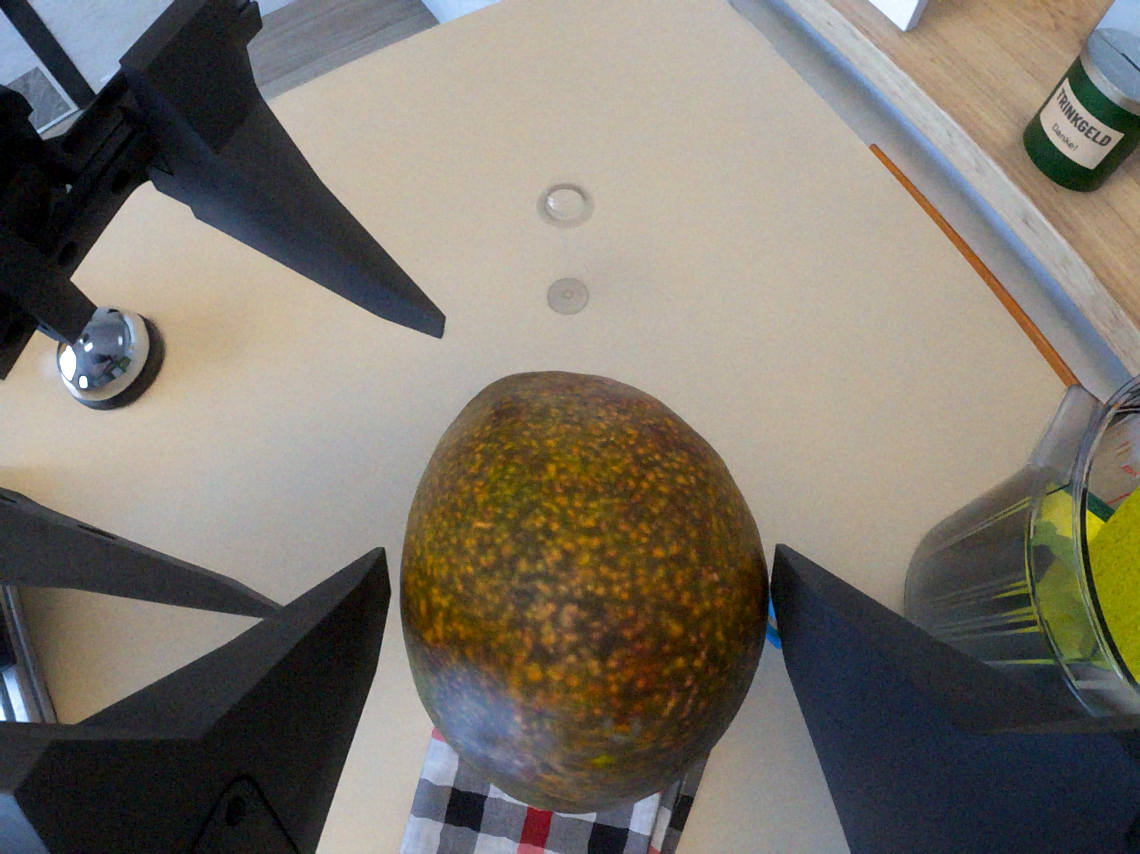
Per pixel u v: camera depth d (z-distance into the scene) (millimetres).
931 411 502
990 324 526
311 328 528
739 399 506
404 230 556
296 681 90
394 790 423
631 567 104
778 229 554
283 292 539
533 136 586
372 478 489
